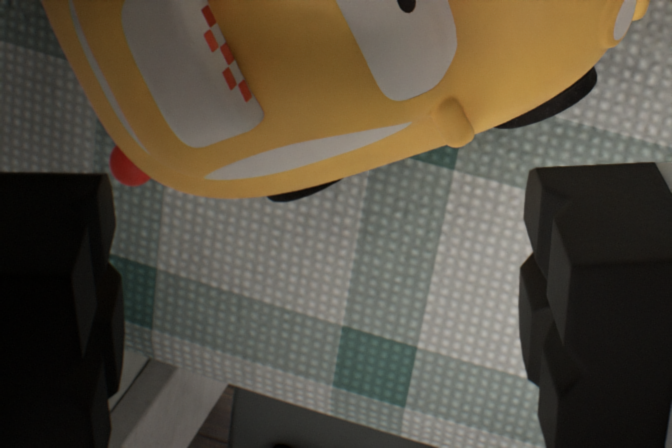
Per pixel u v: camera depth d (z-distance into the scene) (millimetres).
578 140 181
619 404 86
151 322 207
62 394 78
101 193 87
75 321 76
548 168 93
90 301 81
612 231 85
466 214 189
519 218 188
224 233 198
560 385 86
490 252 190
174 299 204
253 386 210
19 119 197
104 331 89
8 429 78
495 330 195
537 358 96
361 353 201
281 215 195
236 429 234
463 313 195
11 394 77
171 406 758
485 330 196
